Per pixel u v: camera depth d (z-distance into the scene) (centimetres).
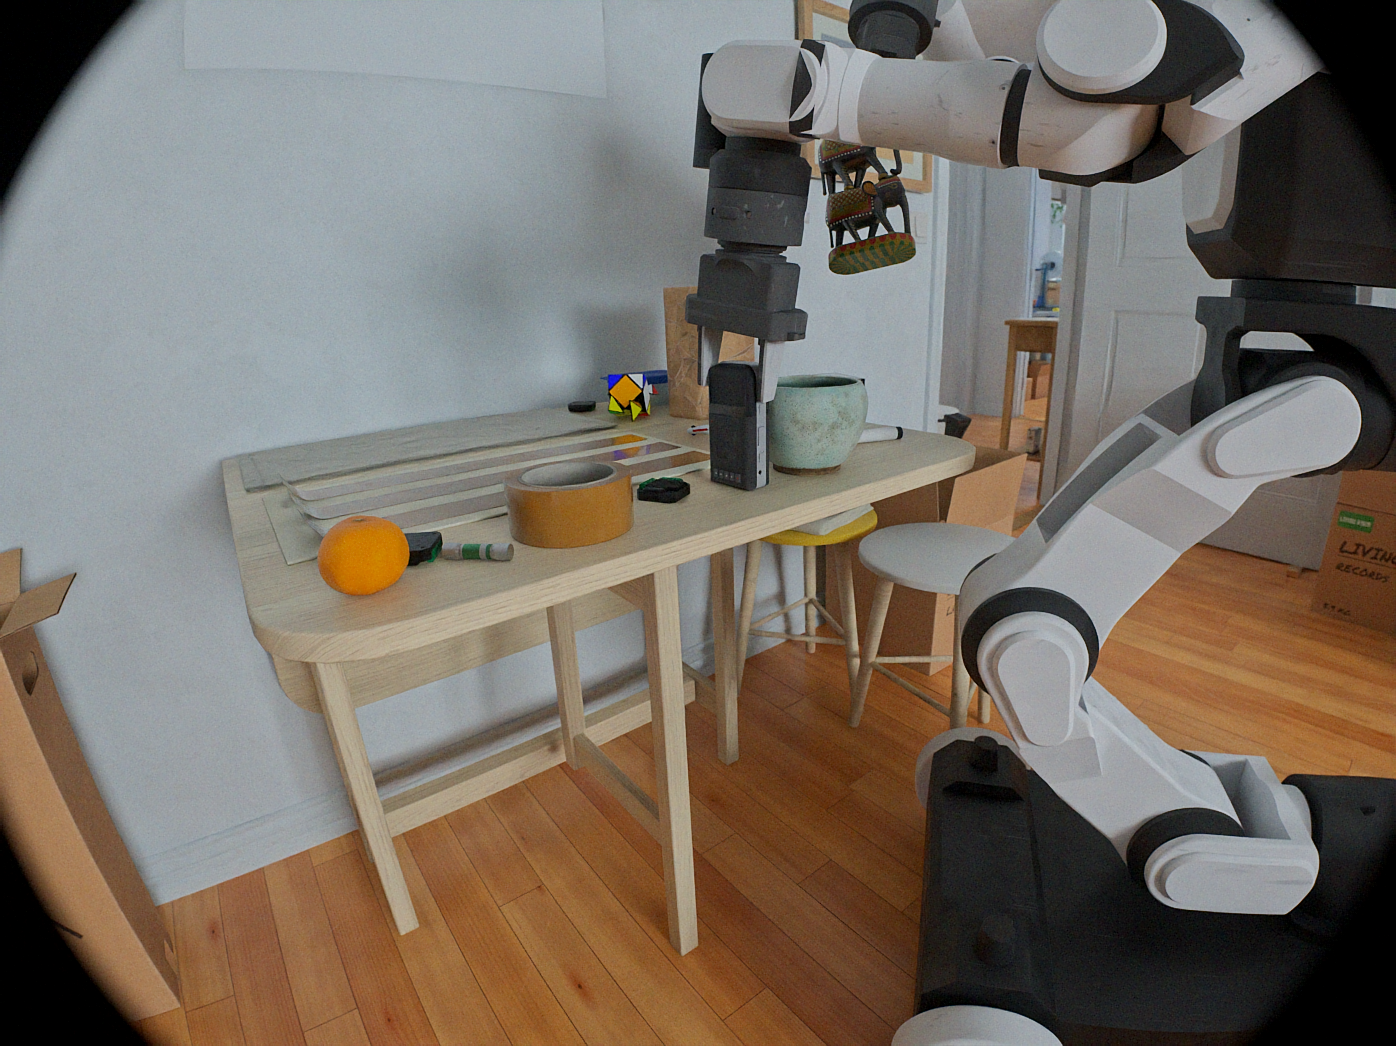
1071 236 253.2
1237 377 58.2
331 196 96.3
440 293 110.1
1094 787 73.9
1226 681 152.3
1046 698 67.5
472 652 122.1
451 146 105.3
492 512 60.7
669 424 101.2
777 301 57.3
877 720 148.3
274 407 98.5
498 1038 81.9
